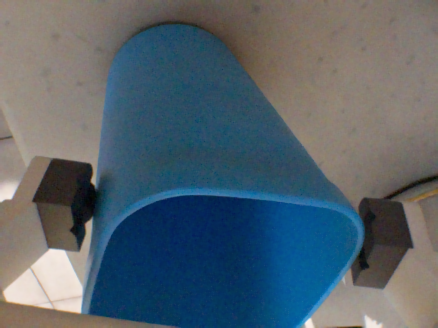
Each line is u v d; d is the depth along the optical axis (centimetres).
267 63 19.2
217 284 15.3
